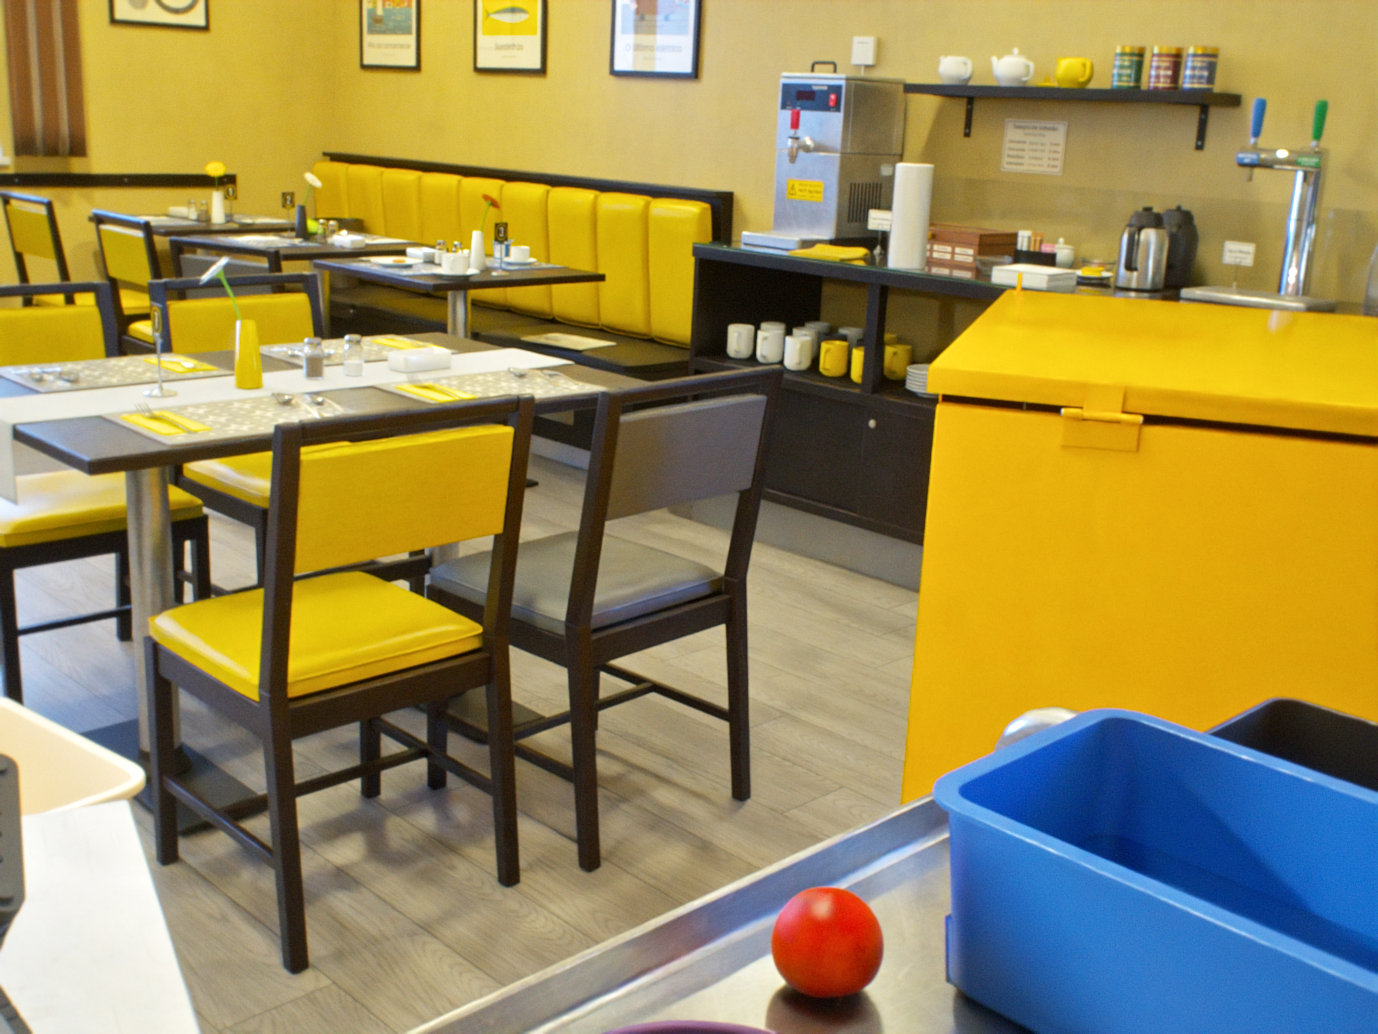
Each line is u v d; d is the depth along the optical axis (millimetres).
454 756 3059
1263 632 1614
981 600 1700
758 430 2706
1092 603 1663
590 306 5738
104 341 3402
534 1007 711
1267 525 1586
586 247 5673
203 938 2366
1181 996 659
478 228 6137
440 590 2790
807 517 4533
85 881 965
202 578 3230
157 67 6415
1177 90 3841
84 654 3508
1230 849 806
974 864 730
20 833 436
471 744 3119
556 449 5598
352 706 2305
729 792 2955
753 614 4002
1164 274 3863
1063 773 818
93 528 3024
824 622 3965
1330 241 3827
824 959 731
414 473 2226
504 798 2524
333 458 2115
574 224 5690
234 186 6060
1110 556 1644
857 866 876
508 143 6155
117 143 6368
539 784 2951
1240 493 1587
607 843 2729
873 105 4559
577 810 2609
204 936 2371
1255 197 3949
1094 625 1668
